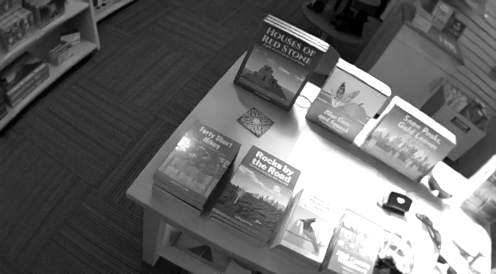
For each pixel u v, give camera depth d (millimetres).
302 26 3084
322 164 1017
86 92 1863
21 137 1537
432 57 1928
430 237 971
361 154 1099
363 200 982
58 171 1515
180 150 799
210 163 804
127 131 1798
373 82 976
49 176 1480
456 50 1908
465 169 2469
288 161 984
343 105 1036
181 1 2754
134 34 2305
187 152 802
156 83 2076
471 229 1043
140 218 1530
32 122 1615
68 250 1305
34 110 1663
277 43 973
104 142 1709
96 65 2014
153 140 1819
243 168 831
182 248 1253
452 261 939
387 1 3893
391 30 2150
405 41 1944
